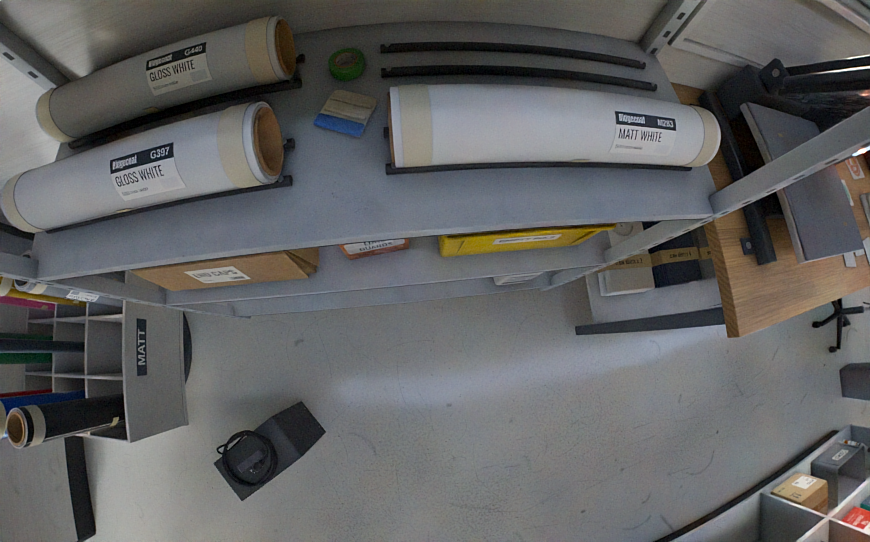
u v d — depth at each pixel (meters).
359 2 0.436
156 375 0.886
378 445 1.137
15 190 0.258
